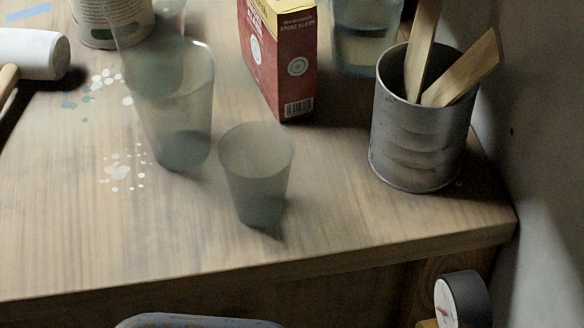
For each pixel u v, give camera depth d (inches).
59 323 31.21
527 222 28.28
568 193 24.58
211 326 22.41
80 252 27.63
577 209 24.07
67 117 32.81
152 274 26.98
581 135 23.14
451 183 30.07
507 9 27.25
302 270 28.13
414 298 32.84
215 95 33.76
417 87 28.62
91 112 33.02
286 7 28.45
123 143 31.65
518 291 29.96
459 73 24.24
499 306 32.30
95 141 31.74
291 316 34.27
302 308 33.94
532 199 27.56
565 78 23.65
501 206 29.22
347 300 34.20
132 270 27.09
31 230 28.33
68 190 29.79
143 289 27.08
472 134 32.04
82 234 28.23
